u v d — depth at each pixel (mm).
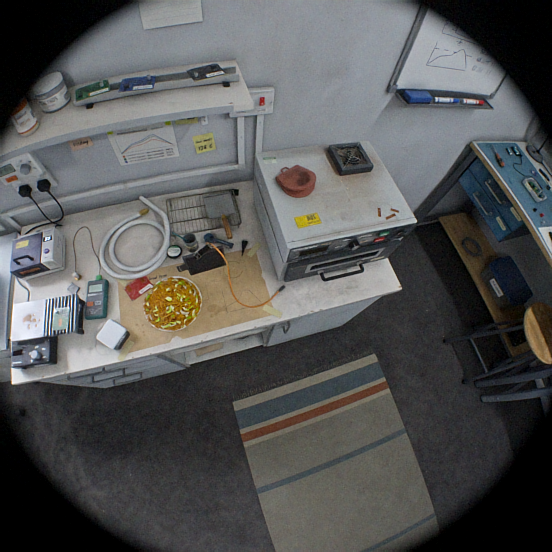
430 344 1714
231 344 1499
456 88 944
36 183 816
